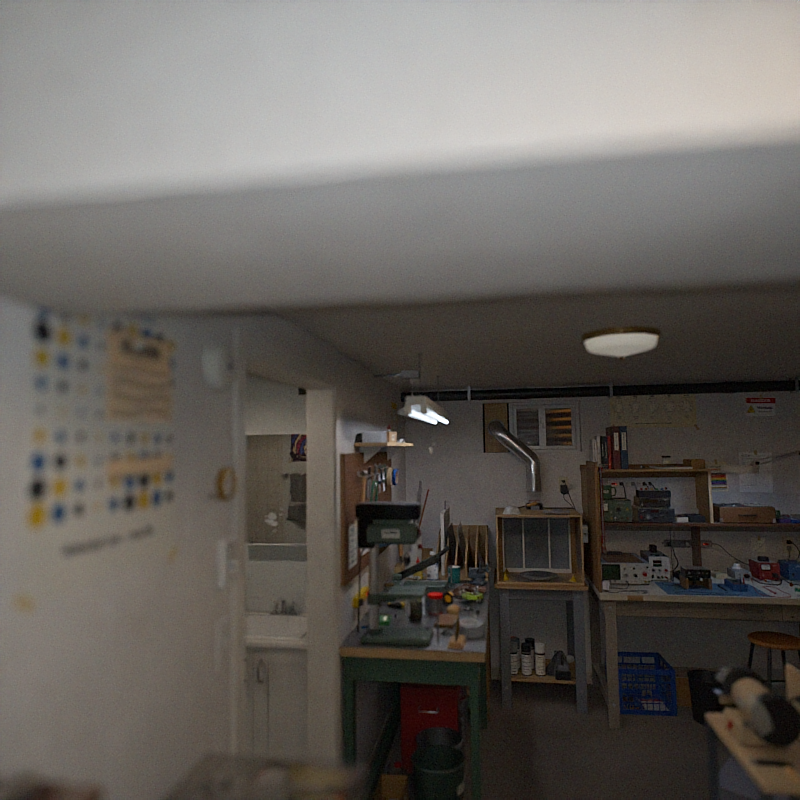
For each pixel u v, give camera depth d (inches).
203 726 55.14
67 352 38.75
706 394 168.71
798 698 70.31
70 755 38.15
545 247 26.33
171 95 19.85
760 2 17.03
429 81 18.44
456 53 18.37
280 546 128.50
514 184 19.95
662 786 117.00
